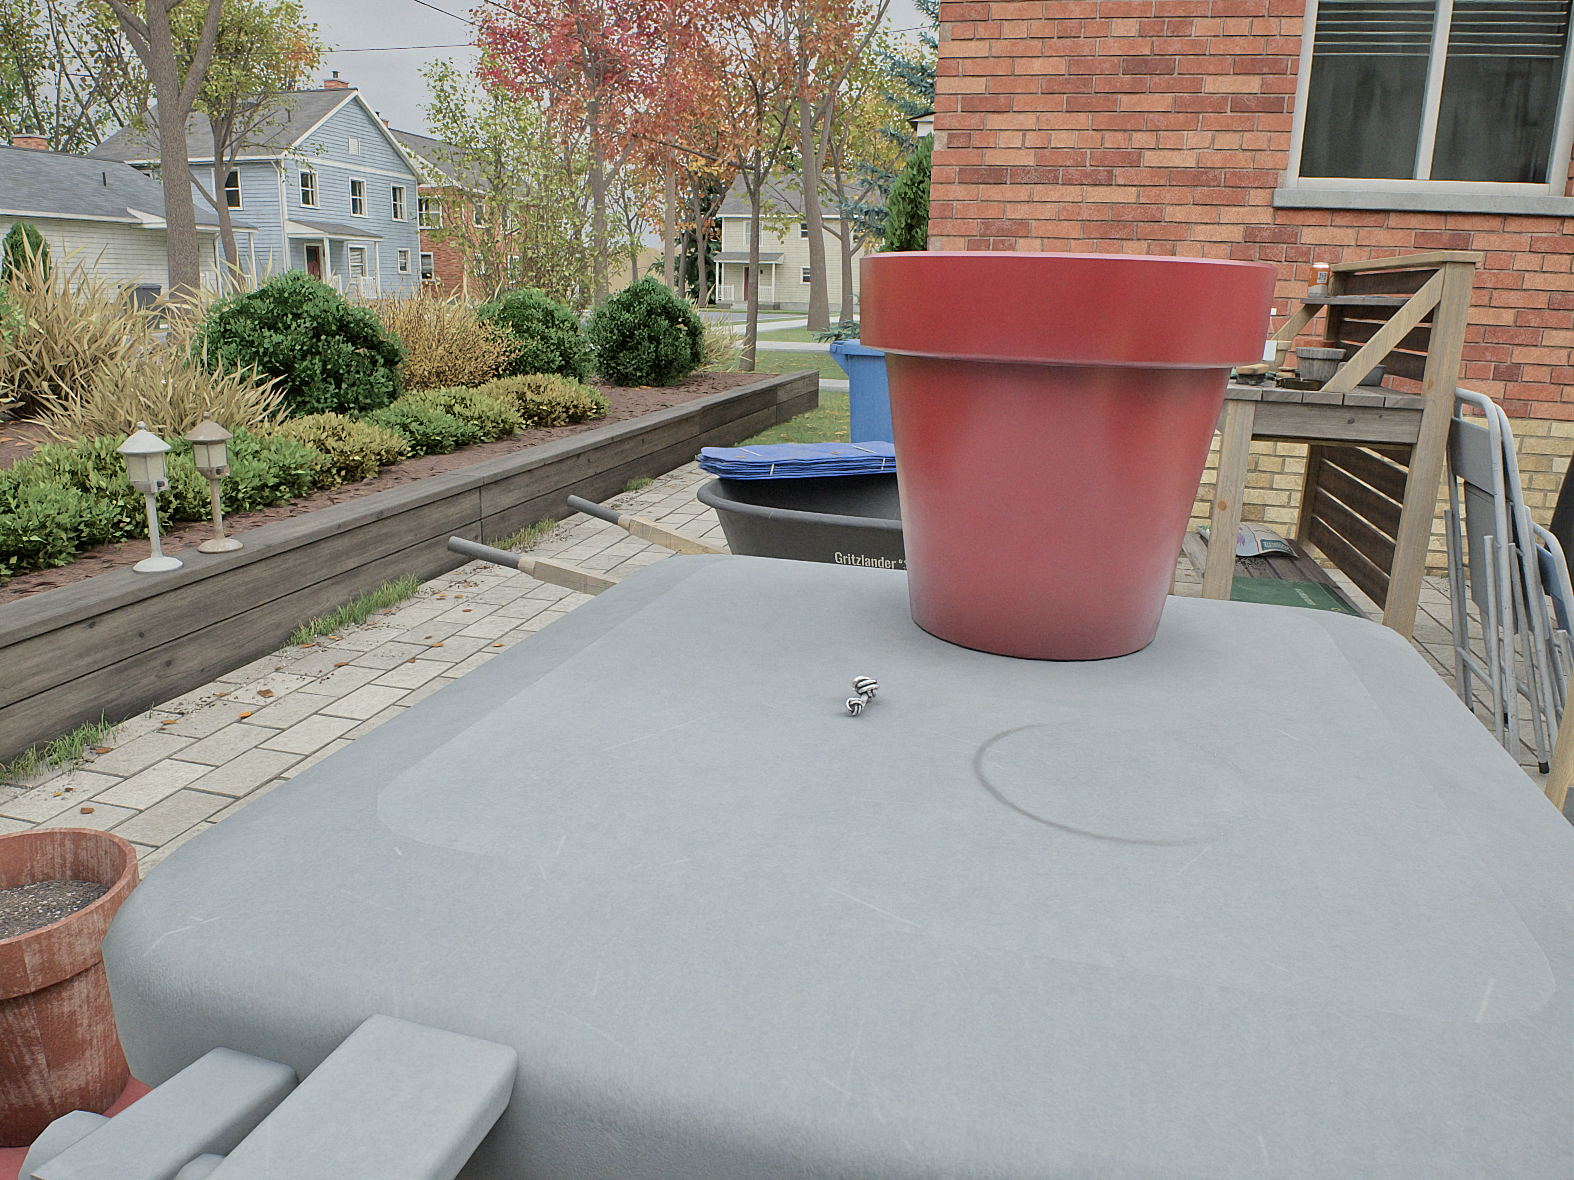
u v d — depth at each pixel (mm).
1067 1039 280
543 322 7662
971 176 4721
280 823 383
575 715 472
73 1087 1018
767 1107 270
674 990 301
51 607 2602
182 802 2359
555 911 330
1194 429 525
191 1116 278
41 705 2553
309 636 3441
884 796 402
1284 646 589
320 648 3391
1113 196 4598
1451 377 2711
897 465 593
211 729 2749
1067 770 428
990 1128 259
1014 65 4570
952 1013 290
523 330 7580
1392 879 349
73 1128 274
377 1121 261
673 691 503
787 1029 288
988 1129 259
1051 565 534
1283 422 2847
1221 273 478
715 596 660
